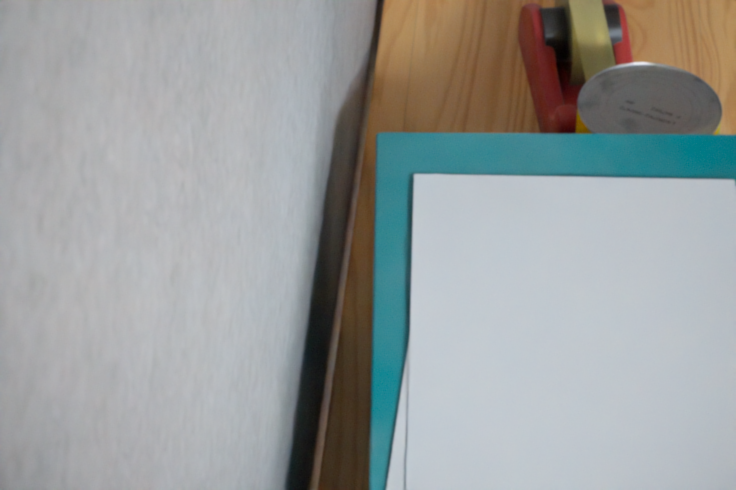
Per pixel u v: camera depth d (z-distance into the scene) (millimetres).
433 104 1255
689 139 1027
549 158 1015
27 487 408
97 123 458
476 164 1011
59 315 429
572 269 950
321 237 1030
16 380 394
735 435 874
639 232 970
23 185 391
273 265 822
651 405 887
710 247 963
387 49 1296
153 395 551
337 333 1163
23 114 388
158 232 546
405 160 1013
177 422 595
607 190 992
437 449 866
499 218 976
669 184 996
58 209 422
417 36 1306
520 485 852
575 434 874
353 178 1222
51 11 407
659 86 1106
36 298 407
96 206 461
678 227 973
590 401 888
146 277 531
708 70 1283
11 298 386
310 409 1019
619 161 1014
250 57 716
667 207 984
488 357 907
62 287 430
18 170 386
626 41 1234
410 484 852
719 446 869
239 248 714
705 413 884
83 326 454
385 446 872
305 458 1006
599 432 875
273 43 782
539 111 1228
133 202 507
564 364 905
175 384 588
